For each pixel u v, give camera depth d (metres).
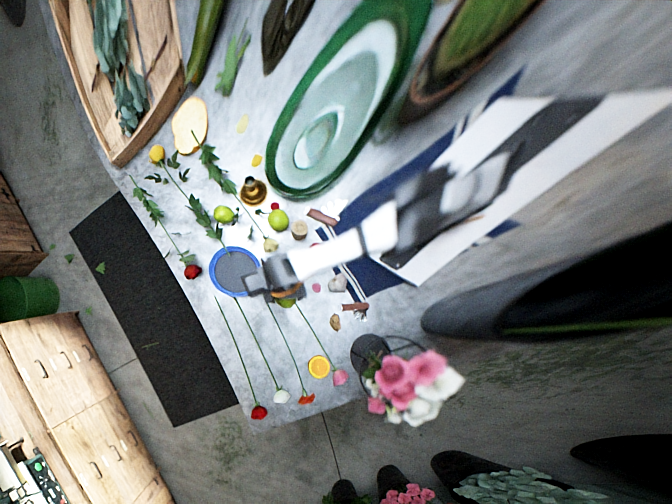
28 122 1.797
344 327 0.822
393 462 1.609
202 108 0.723
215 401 2.088
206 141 0.761
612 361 1.164
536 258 0.613
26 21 1.618
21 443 1.807
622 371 1.169
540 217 0.599
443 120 0.599
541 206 0.596
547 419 1.260
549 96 0.572
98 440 2.022
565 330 0.501
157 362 2.174
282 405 1.034
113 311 2.169
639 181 0.575
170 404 2.259
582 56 0.561
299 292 0.670
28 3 1.590
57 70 1.606
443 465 1.363
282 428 1.938
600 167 0.577
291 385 0.991
